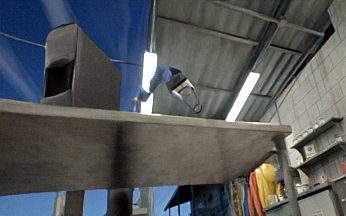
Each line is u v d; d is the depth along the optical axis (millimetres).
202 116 4371
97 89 857
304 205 2658
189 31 2938
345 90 2822
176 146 947
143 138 844
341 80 2877
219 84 3822
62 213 2565
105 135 785
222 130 885
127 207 1348
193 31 2925
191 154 1048
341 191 2160
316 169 3240
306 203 2629
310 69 3371
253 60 3431
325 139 3098
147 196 3587
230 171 1378
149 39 2697
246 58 3449
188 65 3356
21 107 636
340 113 2884
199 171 1284
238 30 3082
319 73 3210
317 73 3244
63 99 727
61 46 807
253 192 3918
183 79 1382
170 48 3097
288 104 3821
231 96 4122
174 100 3902
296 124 3632
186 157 1070
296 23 3159
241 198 4628
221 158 1156
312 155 3154
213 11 2768
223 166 1274
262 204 3680
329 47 3056
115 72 1000
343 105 2846
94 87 842
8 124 665
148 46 2767
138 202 3536
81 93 769
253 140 1019
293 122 3698
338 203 2267
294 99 3685
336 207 2308
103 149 872
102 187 1258
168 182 1372
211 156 1110
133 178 1210
